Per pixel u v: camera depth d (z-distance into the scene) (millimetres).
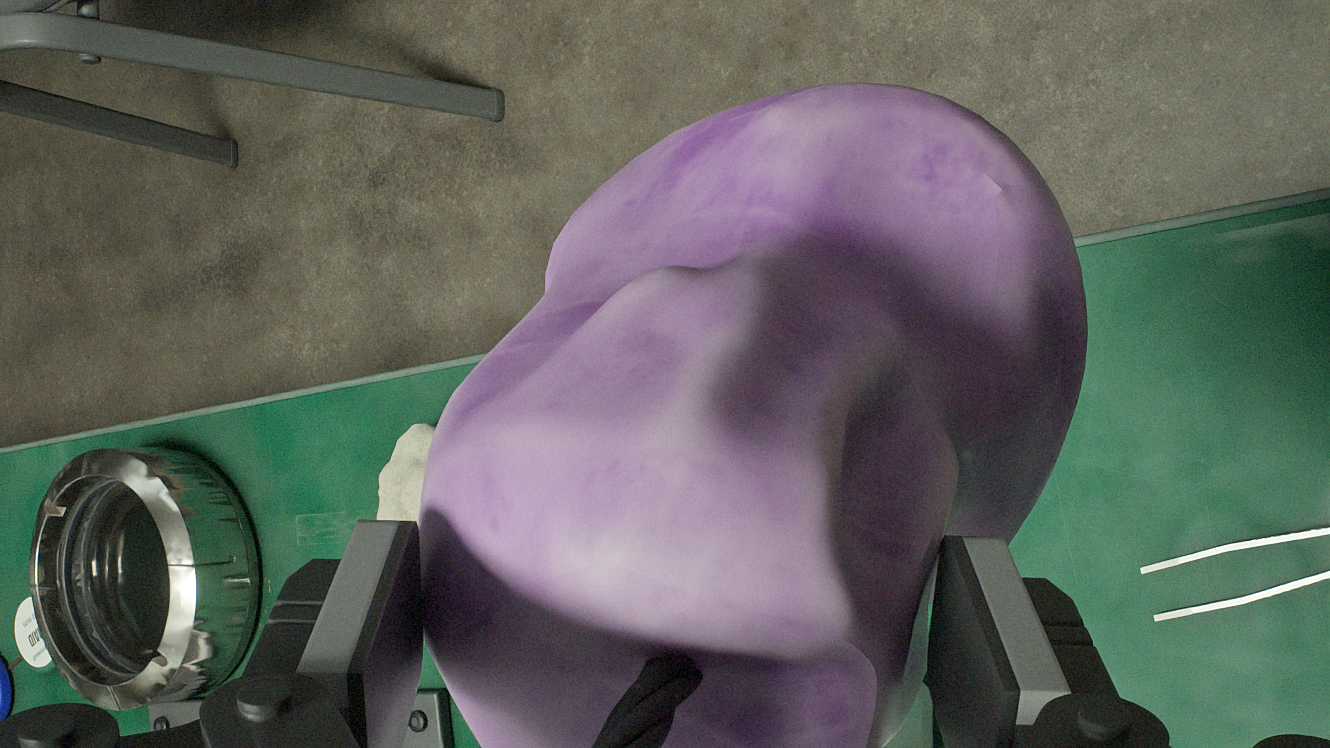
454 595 184
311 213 1781
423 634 192
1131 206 1254
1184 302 492
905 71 1360
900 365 204
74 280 2034
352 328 1753
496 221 1627
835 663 172
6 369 2127
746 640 165
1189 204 1228
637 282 197
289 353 1812
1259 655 484
